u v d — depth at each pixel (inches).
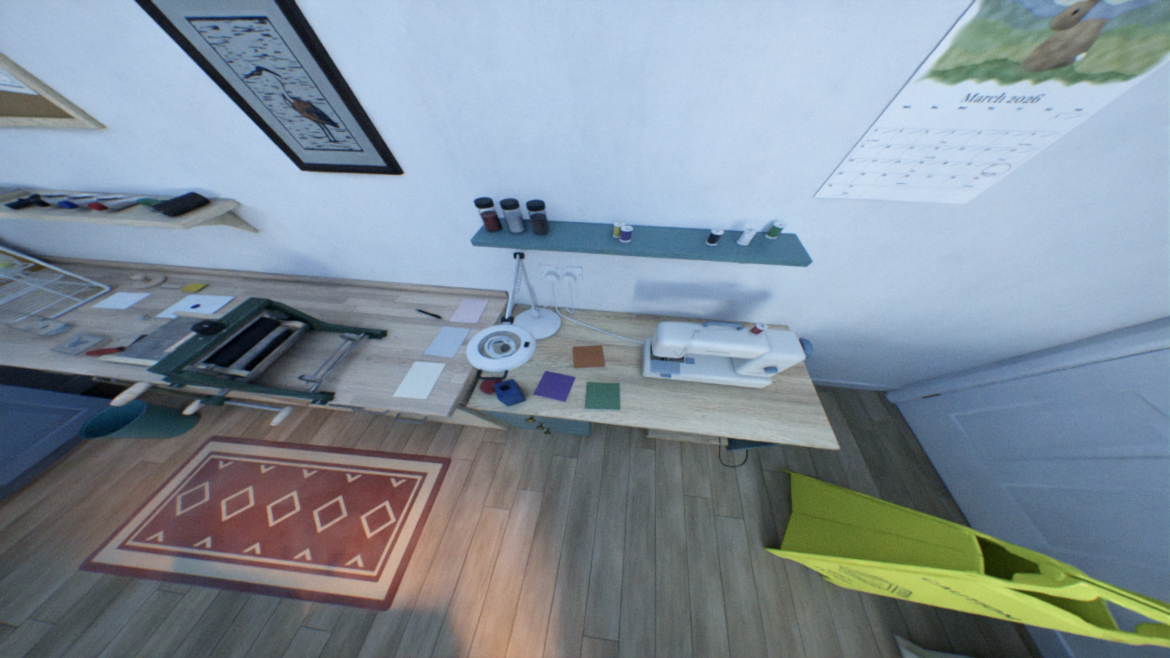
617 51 17.69
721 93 19.00
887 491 51.38
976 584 23.78
